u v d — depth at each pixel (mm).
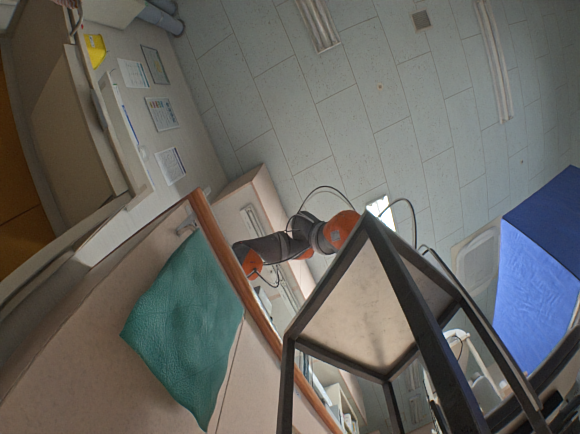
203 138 2091
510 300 1415
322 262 2623
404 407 3690
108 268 326
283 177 2334
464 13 1656
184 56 1968
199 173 1828
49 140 457
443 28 1749
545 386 265
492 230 2350
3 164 356
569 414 779
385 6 1749
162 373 246
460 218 2386
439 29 1759
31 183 469
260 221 1812
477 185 2245
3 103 355
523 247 1171
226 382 434
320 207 2418
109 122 512
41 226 483
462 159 2166
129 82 1200
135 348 219
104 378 203
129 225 971
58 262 525
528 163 2089
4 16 314
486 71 1825
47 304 467
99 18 918
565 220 928
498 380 3000
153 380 276
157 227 411
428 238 2483
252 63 1994
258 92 2081
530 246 1089
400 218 2420
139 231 603
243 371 508
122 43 1177
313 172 2306
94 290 239
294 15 1836
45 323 293
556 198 1105
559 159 2000
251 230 1799
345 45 1906
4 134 363
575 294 665
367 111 2092
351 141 2192
